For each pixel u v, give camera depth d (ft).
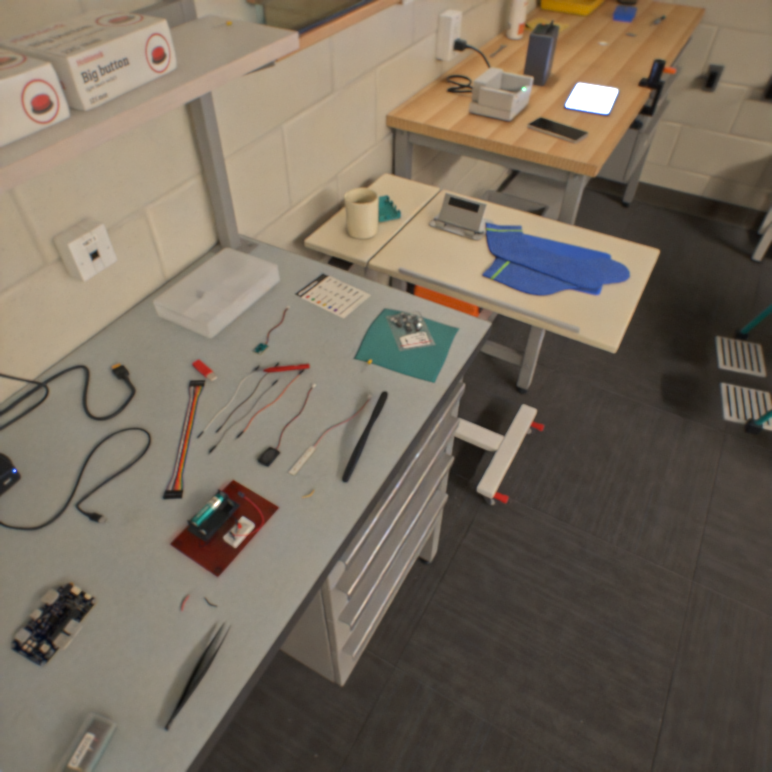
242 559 2.494
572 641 5.053
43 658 2.201
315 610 3.318
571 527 5.807
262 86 3.926
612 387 7.116
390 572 4.045
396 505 3.393
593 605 5.271
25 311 3.018
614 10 7.871
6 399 3.107
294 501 2.691
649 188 9.942
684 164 9.455
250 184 4.180
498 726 4.602
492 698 4.739
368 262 4.594
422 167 6.650
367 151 5.458
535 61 5.845
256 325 3.524
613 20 7.556
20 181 2.018
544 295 4.283
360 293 3.742
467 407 6.872
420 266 4.513
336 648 3.596
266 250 4.062
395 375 3.249
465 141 5.257
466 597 5.309
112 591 2.392
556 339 7.698
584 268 4.459
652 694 4.771
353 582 3.072
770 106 8.430
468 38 6.444
